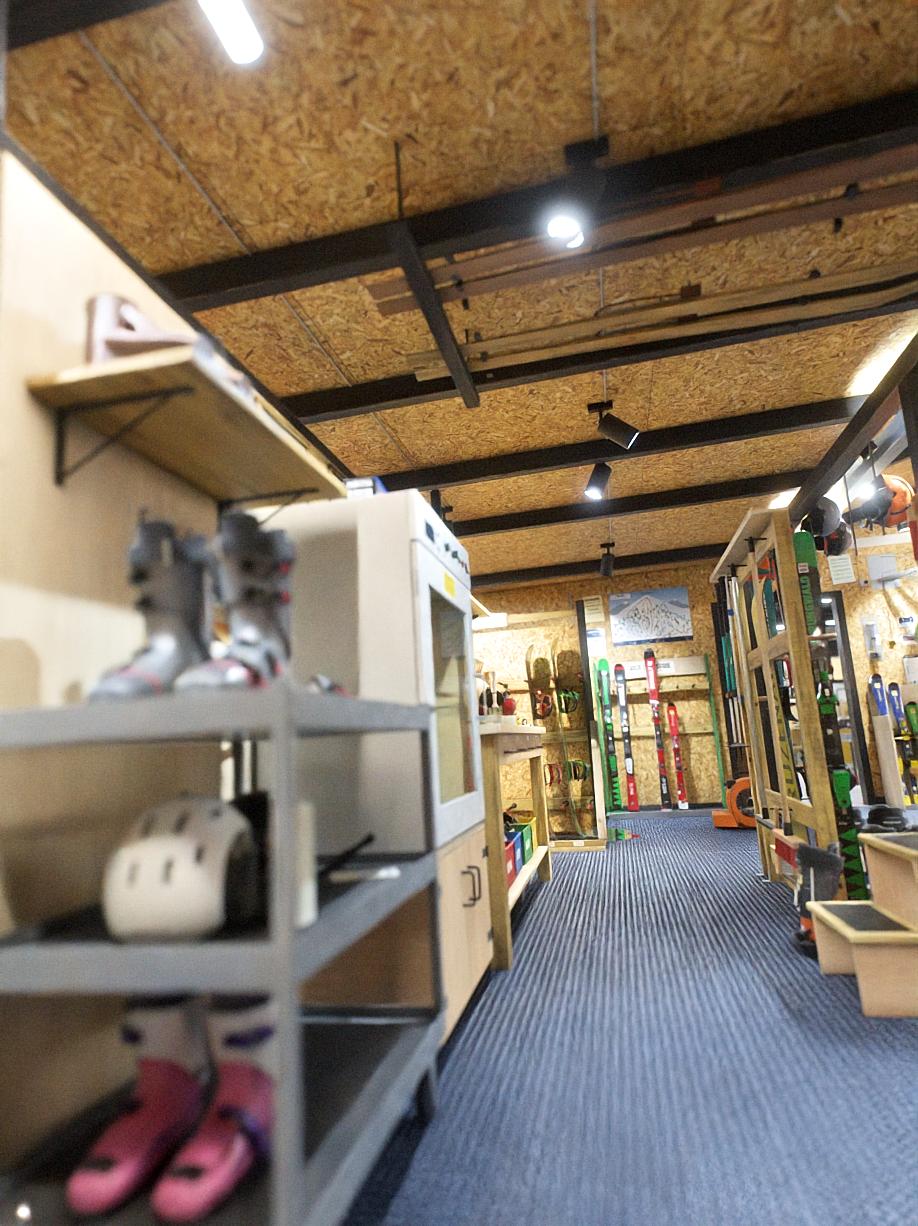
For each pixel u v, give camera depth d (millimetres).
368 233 2362
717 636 7499
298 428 2577
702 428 4079
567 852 5173
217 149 2040
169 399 1409
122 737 1053
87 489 1480
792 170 2136
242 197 2214
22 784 1252
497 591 8106
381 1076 1388
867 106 2061
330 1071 1425
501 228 2263
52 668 1342
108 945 1131
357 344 3037
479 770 2567
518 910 3497
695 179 2141
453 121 2009
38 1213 1047
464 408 3683
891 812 3119
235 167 2104
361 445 4021
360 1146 1117
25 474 1326
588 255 2190
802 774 3581
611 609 7787
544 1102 1655
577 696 5711
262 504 2023
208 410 1462
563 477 4767
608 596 7822
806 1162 1384
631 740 7528
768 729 6285
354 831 1926
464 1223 1269
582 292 2812
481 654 6132
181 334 1338
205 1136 1066
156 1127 1117
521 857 3555
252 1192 1055
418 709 1674
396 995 1832
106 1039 1392
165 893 1077
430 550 2156
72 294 1498
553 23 1767
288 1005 936
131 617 1575
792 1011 2090
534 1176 1384
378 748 1948
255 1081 1131
